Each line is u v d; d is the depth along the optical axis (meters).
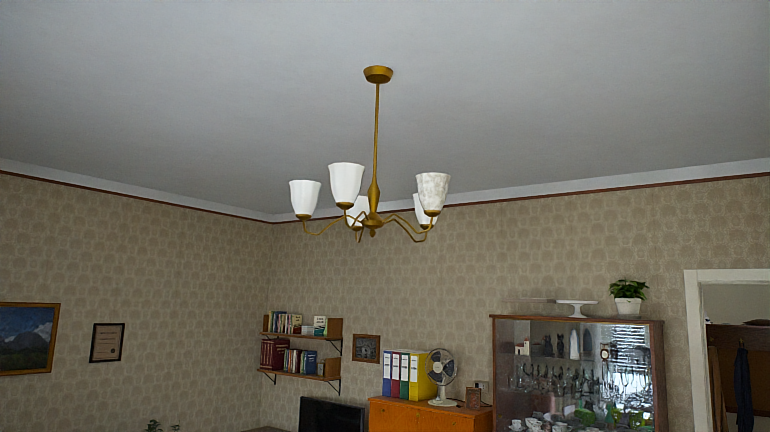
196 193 4.616
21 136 3.113
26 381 3.636
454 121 2.628
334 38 1.846
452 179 3.816
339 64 2.045
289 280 5.290
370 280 4.669
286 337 5.186
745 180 3.102
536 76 2.094
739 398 4.811
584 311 3.531
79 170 3.909
